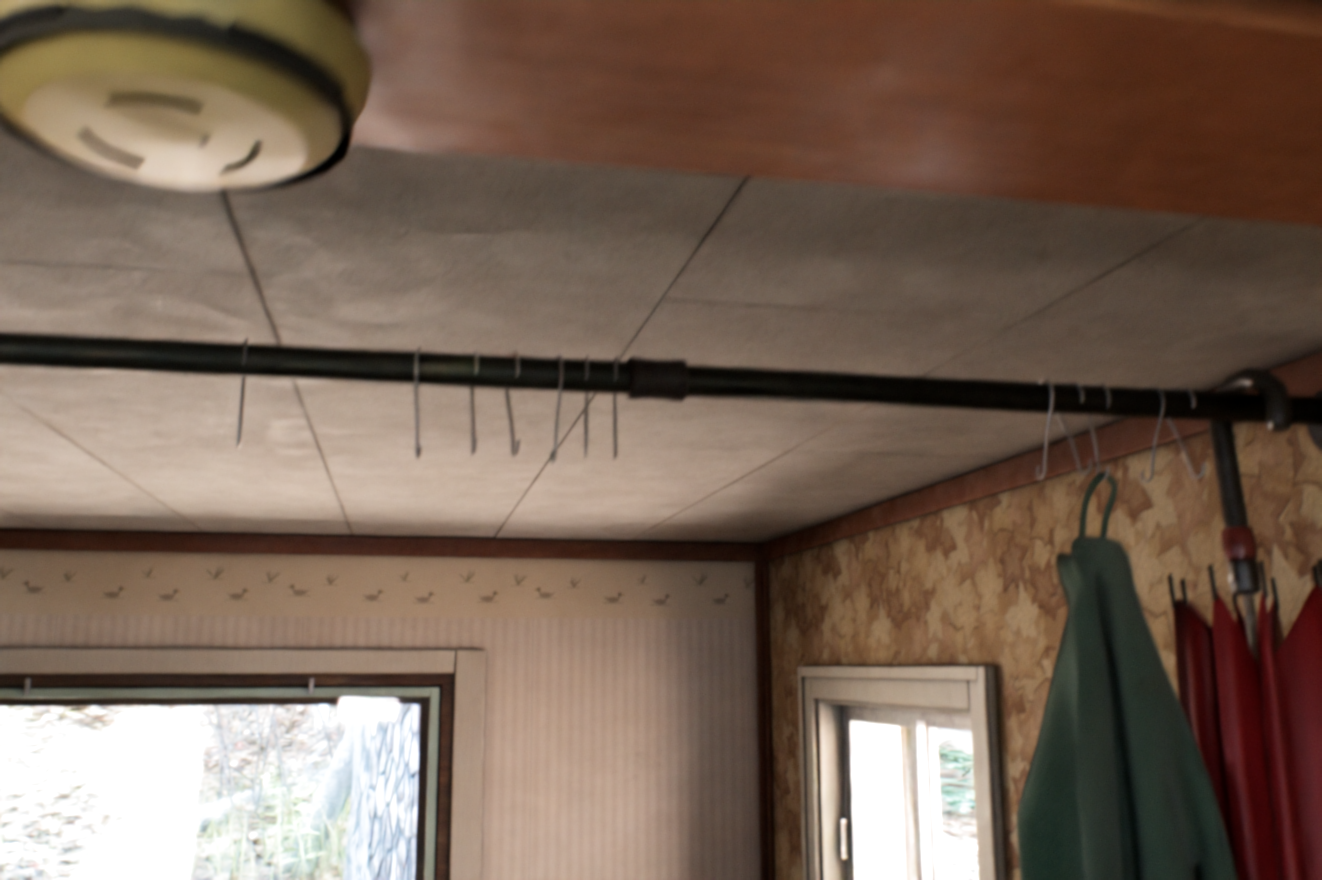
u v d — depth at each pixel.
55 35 0.371
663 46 0.455
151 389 1.288
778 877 2.725
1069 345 1.122
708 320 1.037
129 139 0.426
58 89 0.390
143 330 1.062
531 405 1.372
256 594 2.661
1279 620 1.122
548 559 2.809
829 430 1.525
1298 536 1.169
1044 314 1.020
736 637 2.867
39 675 2.531
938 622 1.957
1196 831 0.979
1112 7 0.428
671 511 2.320
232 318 1.026
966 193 0.597
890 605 2.154
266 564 2.677
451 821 2.640
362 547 2.715
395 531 2.646
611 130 0.526
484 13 0.431
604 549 2.829
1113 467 1.485
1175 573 1.356
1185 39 0.449
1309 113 0.510
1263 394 1.069
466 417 1.438
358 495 2.090
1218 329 1.067
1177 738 0.993
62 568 2.588
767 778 2.796
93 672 2.547
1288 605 1.179
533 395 1.321
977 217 0.799
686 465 1.784
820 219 0.802
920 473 1.868
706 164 0.562
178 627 2.614
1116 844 0.944
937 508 1.950
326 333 1.075
